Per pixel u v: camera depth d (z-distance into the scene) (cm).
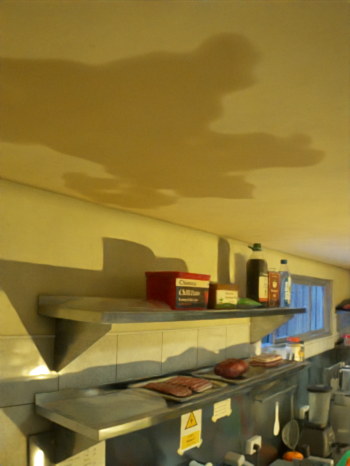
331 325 340.4
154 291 135.2
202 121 68.7
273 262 245.1
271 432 229.0
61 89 58.4
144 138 77.5
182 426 161.5
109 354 135.4
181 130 73.0
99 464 124.9
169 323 162.3
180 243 172.1
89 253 132.7
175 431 157.9
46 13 40.5
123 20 42.1
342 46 43.9
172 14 40.9
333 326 340.0
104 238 138.5
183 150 83.3
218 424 183.4
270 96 58.3
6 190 110.0
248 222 159.4
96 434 91.6
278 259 251.4
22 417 106.4
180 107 63.7
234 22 41.7
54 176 105.1
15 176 105.7
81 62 50.9
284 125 68.2
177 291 131.1
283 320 204.1
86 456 121.1
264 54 47.5
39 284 116.5
